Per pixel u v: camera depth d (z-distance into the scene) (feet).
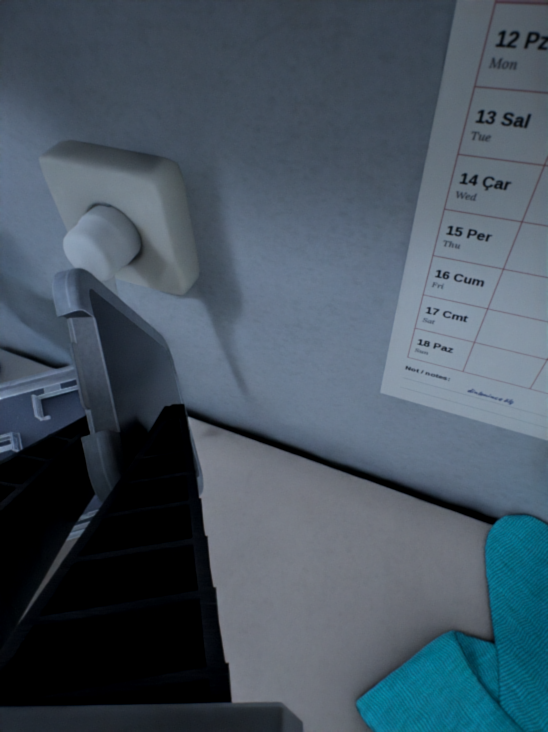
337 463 1.430
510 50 0.553
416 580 1.128
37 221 1.152
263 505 1.260
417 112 0.641
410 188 0.722
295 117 0.713
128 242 0.907
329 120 0.696
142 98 0.793
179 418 0.342
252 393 1.333
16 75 0.861
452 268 0.791
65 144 0.902
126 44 0.735
